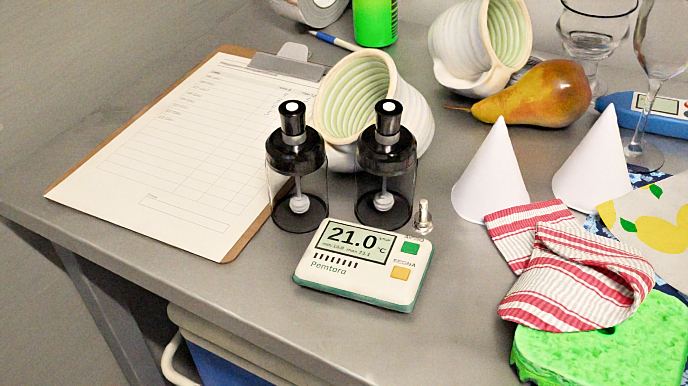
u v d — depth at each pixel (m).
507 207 0.548
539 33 0.779
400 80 0.552
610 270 0.465
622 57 0.743
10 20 0.639
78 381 0.893
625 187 0.553
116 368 0.958
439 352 0.463
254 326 0.490
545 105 0.619
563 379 0.412
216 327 0.780
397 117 0.483
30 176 0.643
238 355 0.780
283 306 0.502
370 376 0.451
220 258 0.540
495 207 0.547
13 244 0.726
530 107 0.628
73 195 0.612
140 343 0.852
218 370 0.850
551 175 0.600
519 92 0.634
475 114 0.658
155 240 0.565
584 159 0.546
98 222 0.587
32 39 0.667
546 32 0.774
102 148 0.666
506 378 0.444
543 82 0.617
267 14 0.882
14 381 0.791
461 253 0.533
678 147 0.620
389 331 0.479
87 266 0.722
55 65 0.701
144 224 0.576
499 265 0.521
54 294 0.804
